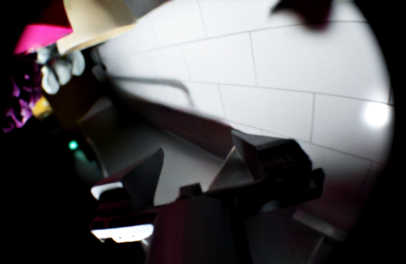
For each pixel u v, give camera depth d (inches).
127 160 27.00
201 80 16.90
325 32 7.63
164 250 2.85
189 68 17.29
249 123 15.16
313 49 8.49
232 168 16.49
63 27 6.01
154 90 26.74
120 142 32.80
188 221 3.21
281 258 25.69
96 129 42.27
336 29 7.19
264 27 9.81
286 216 18.40
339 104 8.89
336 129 9.71
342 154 10.13
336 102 8.97
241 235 3.30
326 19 7.28
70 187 88.51
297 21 8.32
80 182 90.24
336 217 12.89
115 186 4.79
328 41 7.75
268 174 4.04
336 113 9.26
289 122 12.07
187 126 24.88
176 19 14.84
